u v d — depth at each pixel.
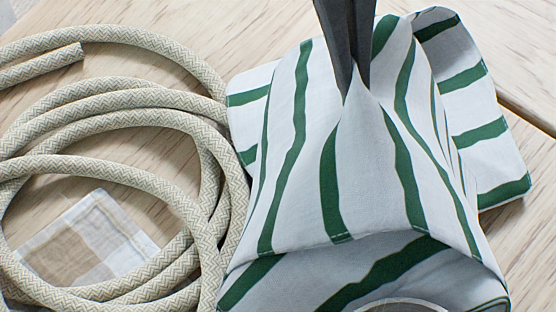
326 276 0.533
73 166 0.708
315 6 0.520
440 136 0.597
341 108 0.543
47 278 0.690
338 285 0.535
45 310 0.682
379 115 0.517
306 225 0.522
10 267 0.676
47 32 0.751
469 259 0.536
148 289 0.672
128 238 0.698
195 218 0.679
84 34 0.751
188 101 0.713
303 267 0.534
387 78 0.559
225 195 0.697
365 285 0.533
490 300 0.534
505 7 0.752
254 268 0.539
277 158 0.577
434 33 0.719
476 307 0.532
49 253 0.697
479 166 0.687
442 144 0.595
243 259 0.543
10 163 0.699
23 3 1.715
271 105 0.608
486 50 0.740
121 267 0.691
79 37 0.751
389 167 0.511
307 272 0.534
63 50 0.745
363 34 0.517
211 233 0.676
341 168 0.517
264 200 0.562
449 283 0.532
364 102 0.516
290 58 0.606
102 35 0.750
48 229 0.704
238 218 0.684
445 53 0.721
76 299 0.663
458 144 0.691
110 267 0.691
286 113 0.587
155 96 0.718
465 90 0.712
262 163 0.598
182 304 0.667
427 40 0.721
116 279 0.678
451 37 0.719
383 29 0.546
